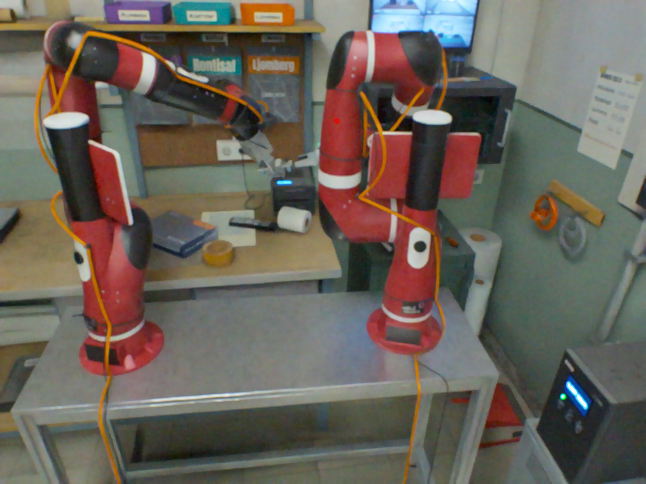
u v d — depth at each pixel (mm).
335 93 1032
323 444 2036
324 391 1169
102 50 955
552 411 1343
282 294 1676
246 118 1225
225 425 2106
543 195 1929
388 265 1990
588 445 1201
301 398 1175
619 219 1627
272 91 1913
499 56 2071
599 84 1679
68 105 1111
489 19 1986
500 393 2302
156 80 1037
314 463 1957
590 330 1802
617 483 1303
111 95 1714
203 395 1131
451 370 1223
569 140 1857
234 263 1657
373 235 1218
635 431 1186
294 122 2049
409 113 1128
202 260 1669
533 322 2174
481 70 1994
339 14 1885
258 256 1701
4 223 1748
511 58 2084
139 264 1122
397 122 1097
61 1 1560
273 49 1809
